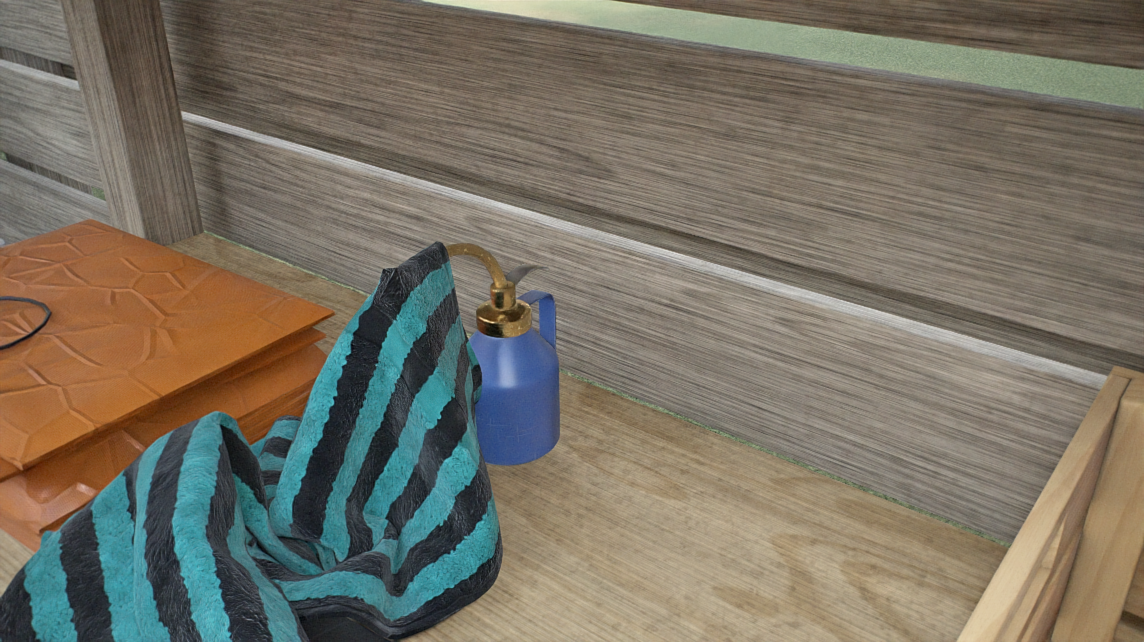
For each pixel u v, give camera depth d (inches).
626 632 23.07
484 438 28.41
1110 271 23.08
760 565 25.06
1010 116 23.16
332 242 41.44
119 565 21.30
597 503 27.29
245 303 30.82
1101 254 23.06
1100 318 23.61
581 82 30.42
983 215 24.40
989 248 24.61
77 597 20.87
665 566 25.04
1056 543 15.09
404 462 24.28
